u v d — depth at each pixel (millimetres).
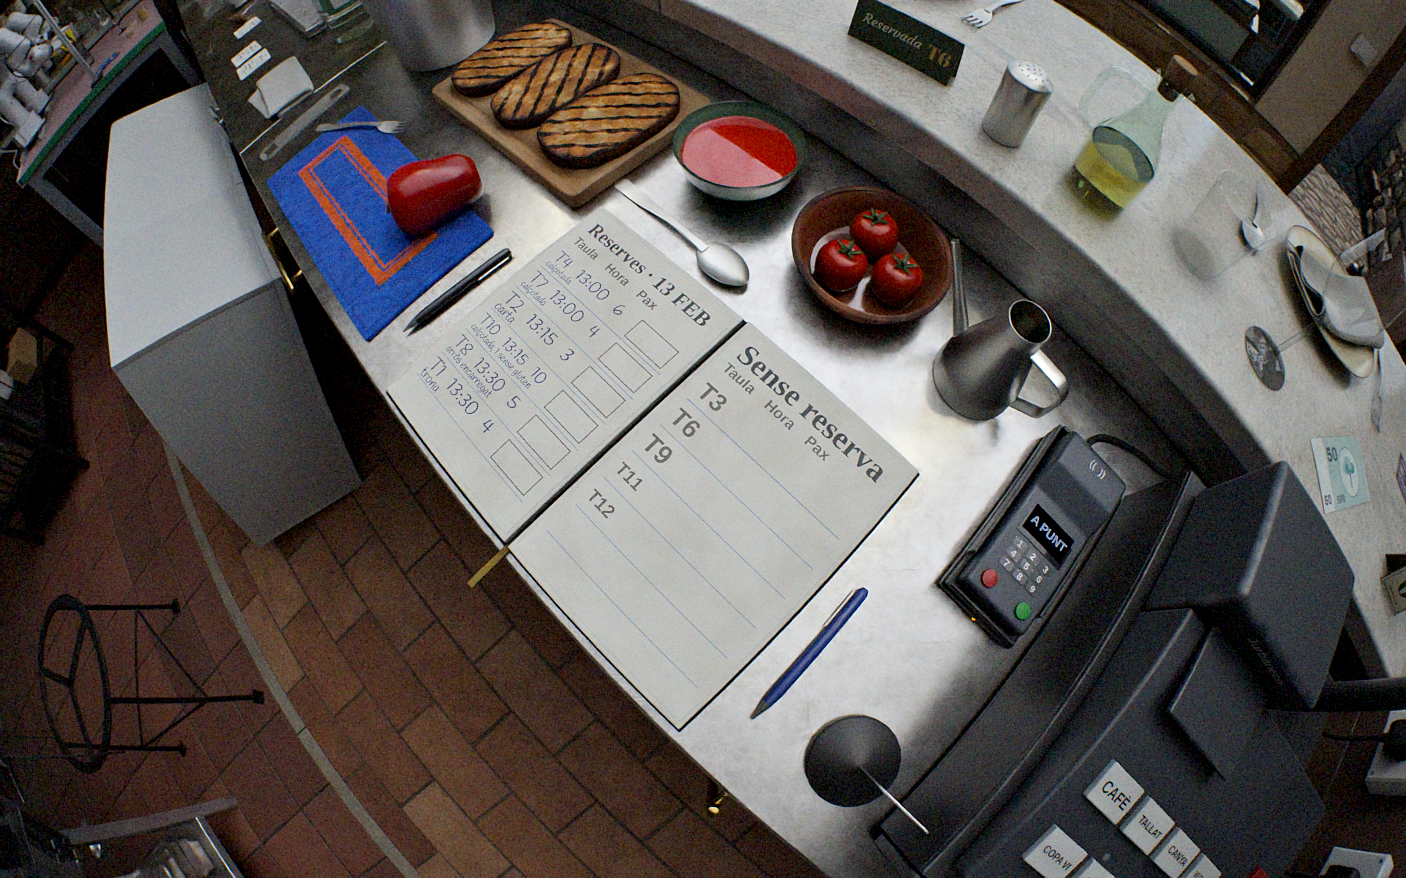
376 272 552
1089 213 407
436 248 558
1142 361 445
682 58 655
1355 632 280
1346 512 302
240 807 1052
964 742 378
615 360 497
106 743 645
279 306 811
